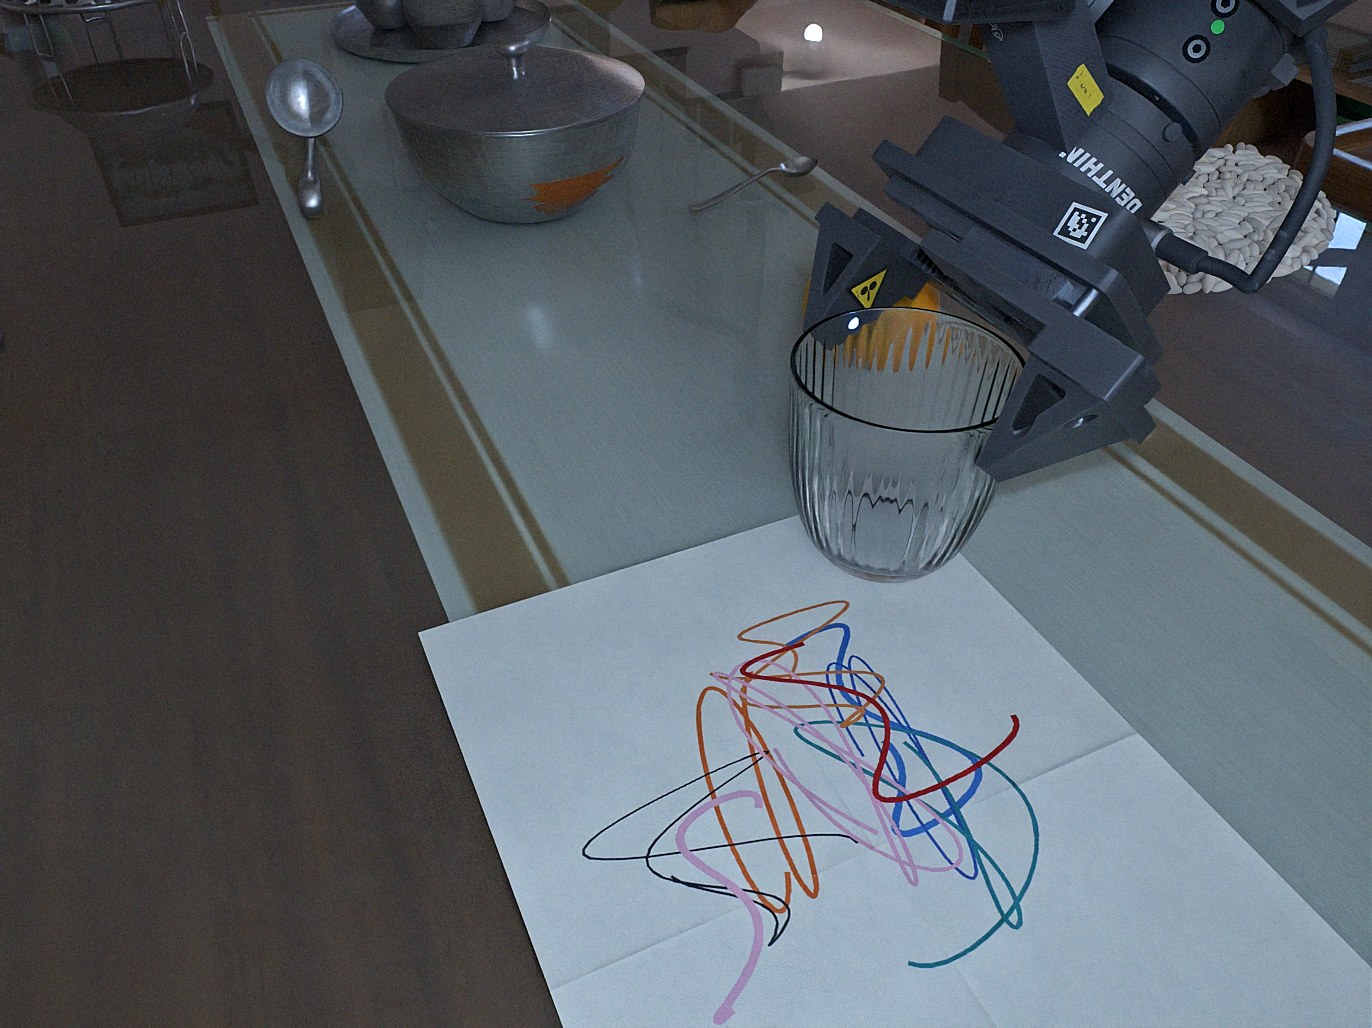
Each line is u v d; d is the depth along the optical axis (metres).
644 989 0.287
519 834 0.324
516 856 0.318
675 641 0.386
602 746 0.349
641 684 0.370
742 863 0.316
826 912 0.304
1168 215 0.481
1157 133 0.333
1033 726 0.356
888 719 0.358
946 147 0.359
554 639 0.387
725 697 0.366
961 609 0.399
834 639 0.387
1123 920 0.302
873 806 0.331
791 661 0.378
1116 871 0.314
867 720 0.358
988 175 0.348
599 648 0.383
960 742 0.351
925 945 0.296
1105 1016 0.281
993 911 0.304
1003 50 0.317
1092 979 0.289
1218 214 0.483
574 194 0.637
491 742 0.351
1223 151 0.540
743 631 0.390
